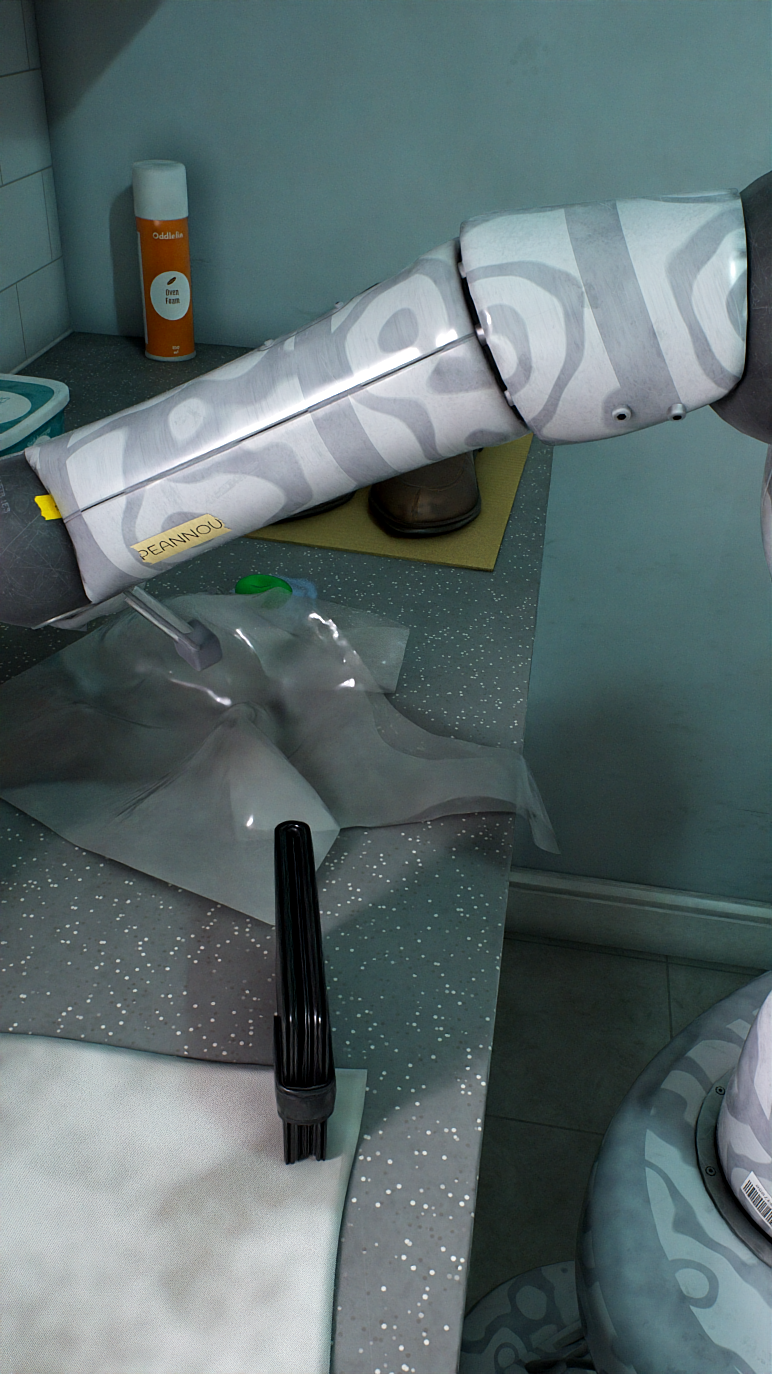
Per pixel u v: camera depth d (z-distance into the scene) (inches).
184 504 16.79
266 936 22.73
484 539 37.84
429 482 37.81
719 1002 30.04
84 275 53.81
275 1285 16.84
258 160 49.70
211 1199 17.96
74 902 23.29
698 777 63.93
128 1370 15.79
